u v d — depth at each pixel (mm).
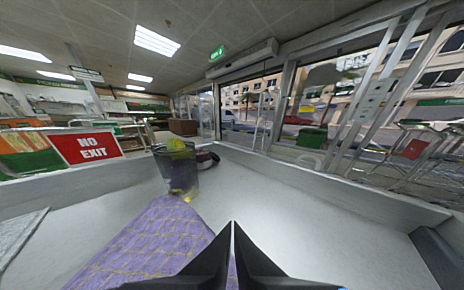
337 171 1604
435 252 131
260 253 53
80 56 2052
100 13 1163
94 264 125
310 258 138
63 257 134
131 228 166
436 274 123
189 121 3986
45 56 2077
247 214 198
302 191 264
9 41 1659
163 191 253
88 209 202
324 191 234
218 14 1145
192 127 4151
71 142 779
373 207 187
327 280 120
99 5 1077
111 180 291
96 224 175
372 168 1348
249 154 360
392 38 1769
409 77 1032
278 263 133
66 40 1608
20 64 2454
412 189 1186
